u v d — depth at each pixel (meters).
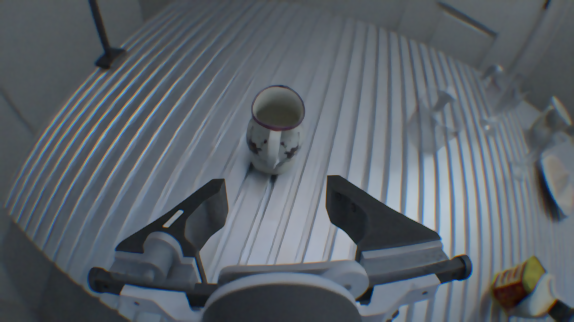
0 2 0.242
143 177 0.329
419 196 0.376
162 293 0.086
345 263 0.080
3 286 0.404
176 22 0.556
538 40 0.548
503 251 0.319
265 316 0.057
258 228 0.313
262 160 0.322
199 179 0.352
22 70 0.469
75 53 0.707
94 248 0.266
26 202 0.268
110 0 0.763
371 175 0.373
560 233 0.343
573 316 0.085
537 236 0.337
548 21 0.461
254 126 0.300
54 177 0.302
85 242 0.264
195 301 0.090
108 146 0.347
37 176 0.295
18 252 0.538
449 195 0.369
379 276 0.092
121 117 0.391
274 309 0.059
